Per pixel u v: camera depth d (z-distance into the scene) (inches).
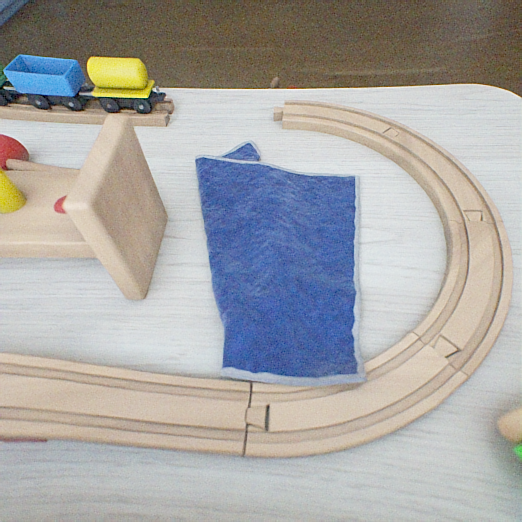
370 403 9.59
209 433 9.45
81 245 10.70
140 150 11.95
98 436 9.05
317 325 11.30
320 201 14.61
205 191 14.73
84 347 11.46
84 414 9.30
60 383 9.50
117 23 67.94
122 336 11.61
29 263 13.55
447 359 10.22
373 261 12.86
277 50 60.10
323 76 54.68
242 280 11.94
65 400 9.32
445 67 53.82
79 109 18.50
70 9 70.96
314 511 8.72
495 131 16.73
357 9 66.86
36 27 66.62
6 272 13.36
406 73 53.70
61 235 10.83
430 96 18.70
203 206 14.37
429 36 59.34
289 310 11.10
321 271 12.49
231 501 8.91
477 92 18.59
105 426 9.30
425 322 10.87
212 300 12.22
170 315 11.96
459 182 14.29
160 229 13.66
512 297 11.79
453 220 13.18
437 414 9.83
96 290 12.70
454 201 13.87
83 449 9.77
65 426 9.03
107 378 9.91
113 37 64.88
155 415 9.52
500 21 59.44
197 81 55.63
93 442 9.24
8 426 8.81
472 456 9.27
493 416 9.78
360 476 9.08
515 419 8.68
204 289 12.50
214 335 11.45
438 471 9.10
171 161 16.76
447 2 65.06
